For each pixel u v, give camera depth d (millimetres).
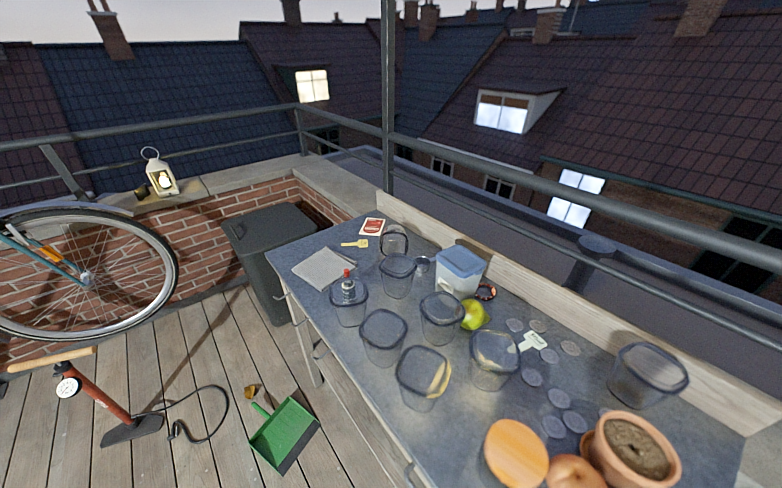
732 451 503
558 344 684
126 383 1543
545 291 733
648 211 672
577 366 637
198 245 1848
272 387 1510
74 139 1404
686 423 540
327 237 1076
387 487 1163
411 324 740
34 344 1561
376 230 1102
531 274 754
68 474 1219
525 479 395
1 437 1340
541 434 530
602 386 600
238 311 1943
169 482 1190
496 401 579
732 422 526
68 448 1298
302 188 2016
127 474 1215
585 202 756
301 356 1655
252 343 1733
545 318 747
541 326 723
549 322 737
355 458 1246
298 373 1571
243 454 1266
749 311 1820
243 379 1549
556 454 504
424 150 1151
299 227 1612
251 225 1639
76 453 1281
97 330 1412
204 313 1935
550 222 2628
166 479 1198
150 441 1315
